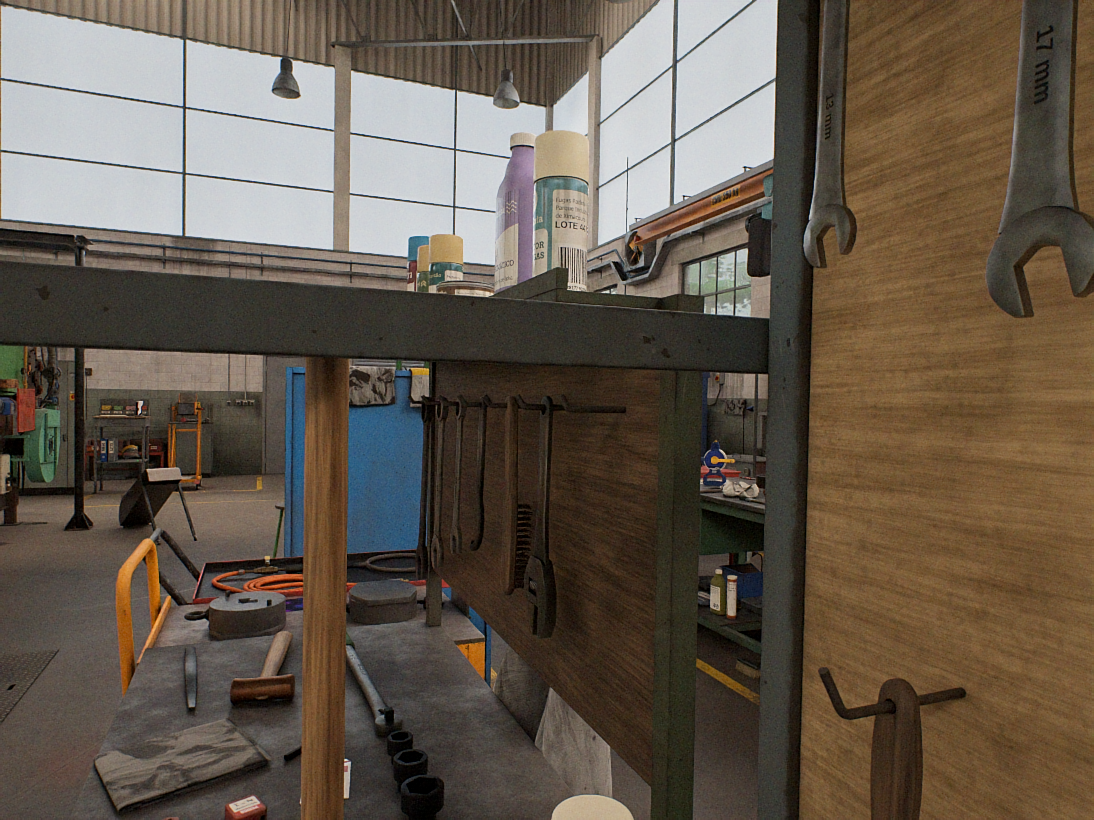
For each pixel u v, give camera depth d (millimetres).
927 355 365
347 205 12916
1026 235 270
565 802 377
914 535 371
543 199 799
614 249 11397
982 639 336
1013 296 274
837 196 361
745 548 4174
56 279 344
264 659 1399
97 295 351
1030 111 270
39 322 342
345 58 12830
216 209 12218
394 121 13320
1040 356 312
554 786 957
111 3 11540
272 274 12467
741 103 8755
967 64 345
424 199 13575
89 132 11482
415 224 13524
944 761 354
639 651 739
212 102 12147
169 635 1751
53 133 11298
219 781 953
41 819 2295
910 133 375
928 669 363
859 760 404
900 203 381
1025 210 271
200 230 12133
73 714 3048
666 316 475
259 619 1750
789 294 449
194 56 12024
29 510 8272
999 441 329
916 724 320
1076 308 298
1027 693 316
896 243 383
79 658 3692
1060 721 303
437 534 1380
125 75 11650
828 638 427
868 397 400
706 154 9436
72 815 872
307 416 426
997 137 331
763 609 469
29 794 2437
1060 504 304
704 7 9503
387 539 3107
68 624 4230
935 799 359
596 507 835
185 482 11169
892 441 385
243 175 12364
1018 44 322
